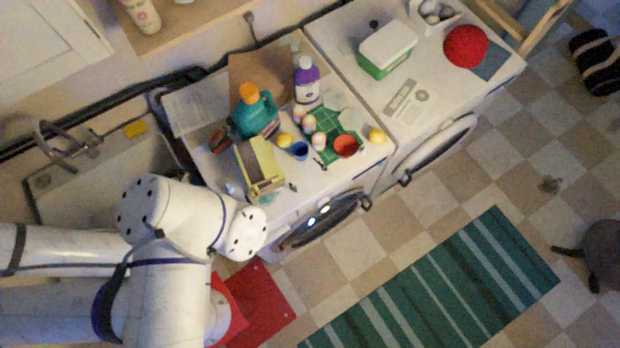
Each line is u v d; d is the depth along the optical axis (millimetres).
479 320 1905
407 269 2018
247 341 1896
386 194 2195
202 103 1336
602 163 2228
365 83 1349
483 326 1894
